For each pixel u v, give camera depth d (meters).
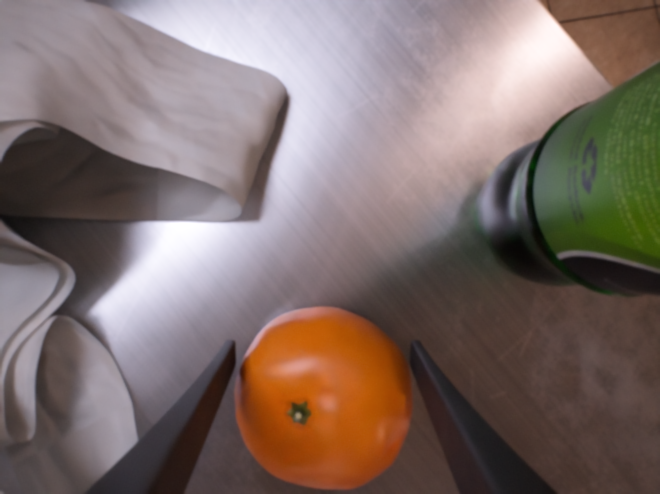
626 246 0.093
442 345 0.187
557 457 0.186
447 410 0.114
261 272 0.186
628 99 0.091
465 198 0.191
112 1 0.190
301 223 0.188
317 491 0.182
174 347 0.183
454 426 0.107
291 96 0.190
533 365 0.188
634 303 0.191
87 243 0.184
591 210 0.099
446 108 0.192
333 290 0.187
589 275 0.117
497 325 0.188
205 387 0.123
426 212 0.190
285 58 0.191
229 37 0.191
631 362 0.190
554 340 0.189
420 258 0.189
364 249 0.188
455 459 0.106
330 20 0.193
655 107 0.080
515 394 0.187
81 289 0.183
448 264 0.189
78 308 0.182
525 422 0.187
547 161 0.118
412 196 0.190
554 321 0.189
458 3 0.195
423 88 0.193
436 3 0.195
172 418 0.107
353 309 0.186
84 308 0.182
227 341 0.158
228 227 0.186
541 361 0.188
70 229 0.184
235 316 0.185
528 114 0.194
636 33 1.126
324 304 0.186
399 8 0.194
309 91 0.191
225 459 0.181
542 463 0.186
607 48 1.121
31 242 0.183
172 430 0.102
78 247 0.184
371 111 0.191
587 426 0.187
